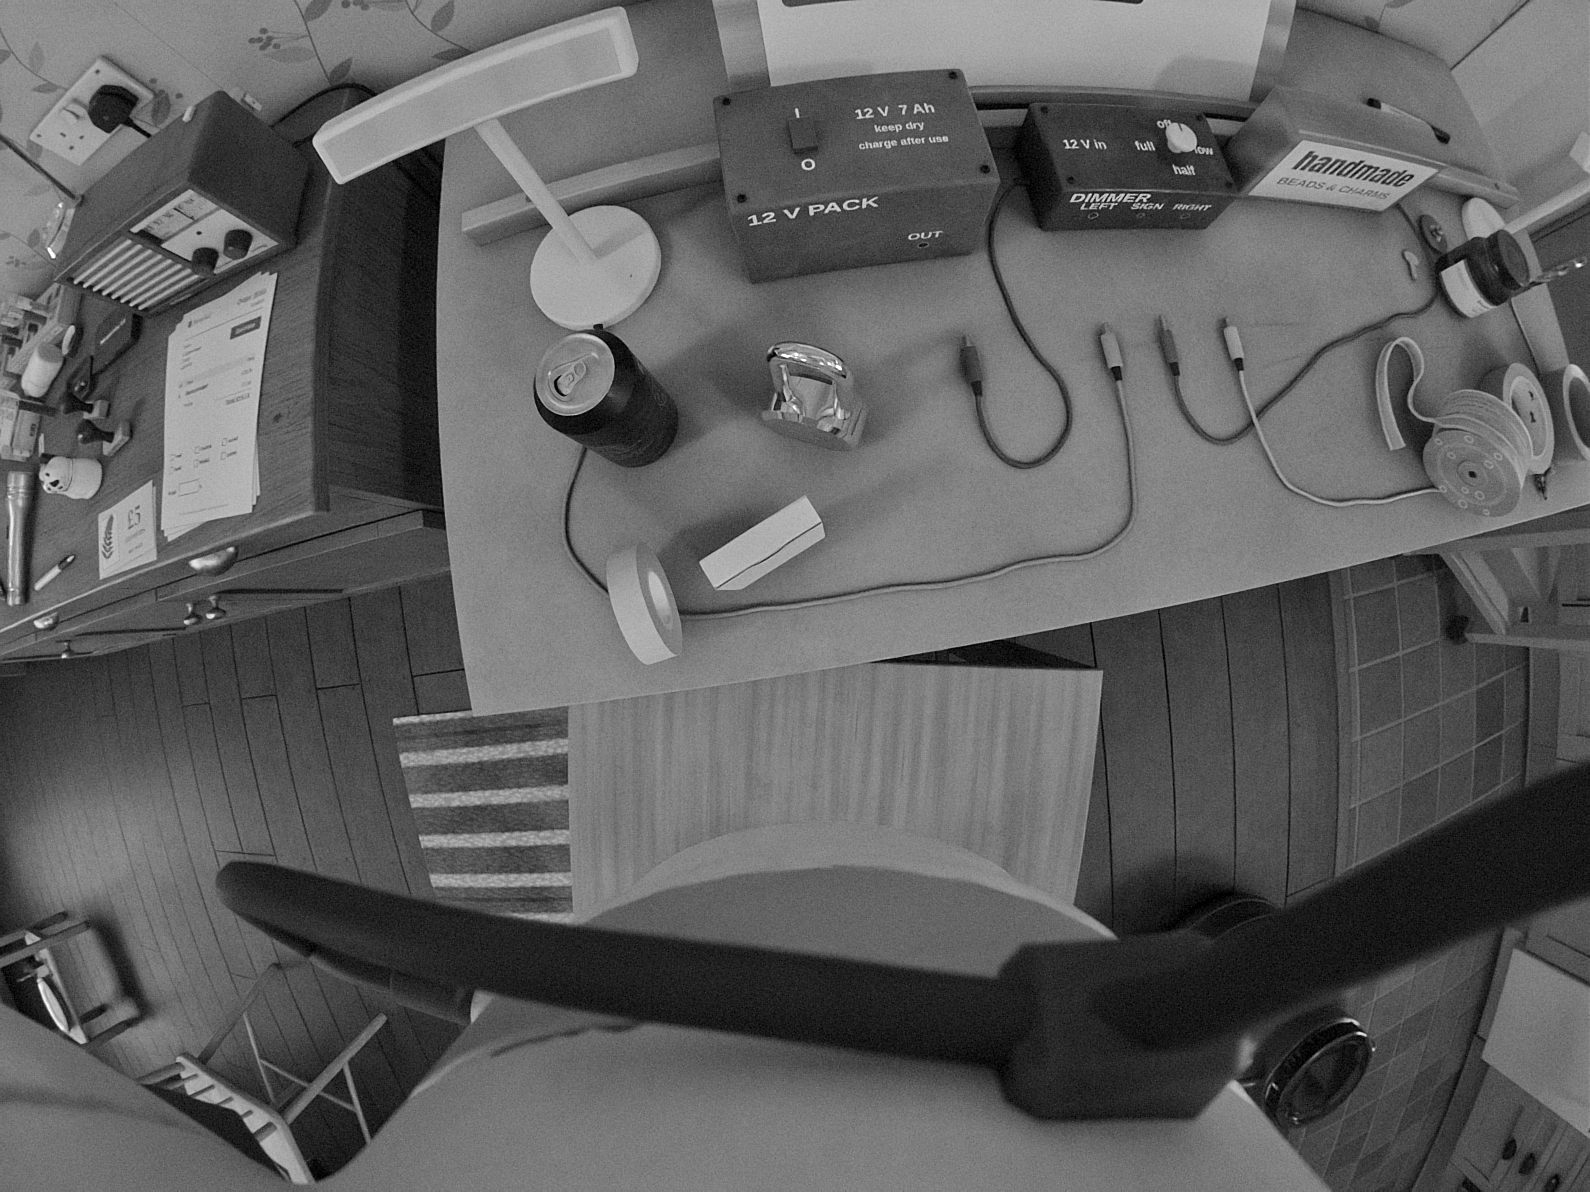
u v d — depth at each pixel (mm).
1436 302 422
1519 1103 748
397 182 553
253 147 341
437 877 1224
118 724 1286
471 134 461
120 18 205
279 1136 779
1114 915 1170
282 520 421
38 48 158
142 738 1278
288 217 405
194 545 426
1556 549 818
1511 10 276
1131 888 1169
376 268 526
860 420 406
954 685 515
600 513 450
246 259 412
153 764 1275
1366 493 425
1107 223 422
